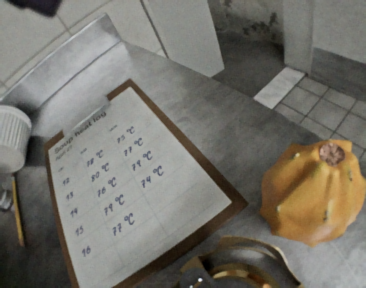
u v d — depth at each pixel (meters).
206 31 1.411
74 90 0.458
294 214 0.113
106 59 0.489
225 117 0.269
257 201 0.199
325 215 0.101
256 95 1.442
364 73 0.999
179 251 0.193
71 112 0.407
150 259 0.196
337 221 0.106
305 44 1.238
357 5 0.809
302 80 1.381
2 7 0.343
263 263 0.166
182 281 0.129
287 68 1.488
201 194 0.218
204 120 0.278
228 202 0.204
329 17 0.948
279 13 1.437
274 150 0.222
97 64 0.492
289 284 0.149
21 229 0.275
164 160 0.258
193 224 0.203
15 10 0.359
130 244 0.212
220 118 0.271
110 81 0.419
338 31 0.962
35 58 0.434
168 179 0.242
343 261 0.143
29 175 0.346
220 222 0.196
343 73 1.111
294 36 1.263
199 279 0.125
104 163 0.289
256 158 0.224
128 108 0.339
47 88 0.474
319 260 0.150
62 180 0.300
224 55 1.817
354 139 1.029
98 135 0.328
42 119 0.442
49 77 0.463
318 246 0.156
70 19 0.436
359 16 0.833
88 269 0.208
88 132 0.342
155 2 1.129
